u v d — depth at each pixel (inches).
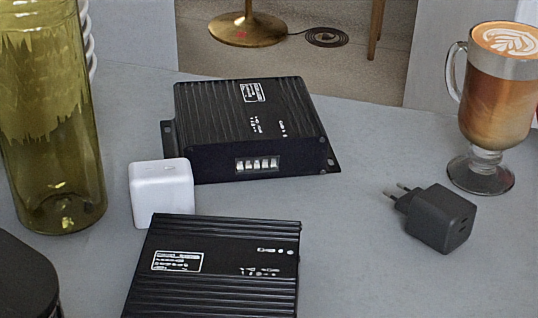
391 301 22.24
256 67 93.56
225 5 107.68
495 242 24.83
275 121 26.50
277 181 26.54
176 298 19.29
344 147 28.63
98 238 23.39
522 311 22.36
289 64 94.92
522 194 27.13
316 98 31.42
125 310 18.82
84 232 23.56
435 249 24.04
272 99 27.70
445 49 61.58
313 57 96.99
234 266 20.42
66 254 22.70
